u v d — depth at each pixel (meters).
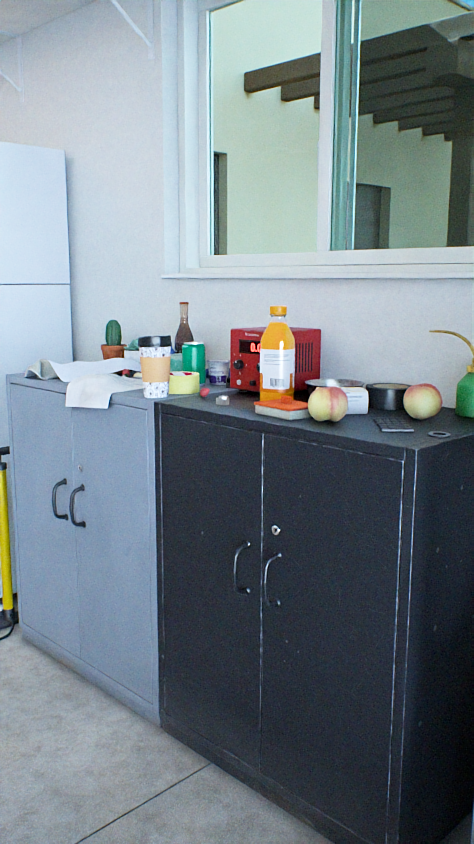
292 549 1.598
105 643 2.179
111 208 2.641
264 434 1.620
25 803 1.756
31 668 2.365
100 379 2.101
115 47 2.513
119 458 2.010
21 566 2.490
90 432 2.094
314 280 2.040
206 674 1.862
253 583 1.698
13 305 2.681
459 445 1.455
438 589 1.473
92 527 2.149
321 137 2.049
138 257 2.568
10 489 2.770
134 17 2.426
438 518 1.435
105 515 2.093
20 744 1.978
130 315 2.642
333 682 1.563
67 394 2.139
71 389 2.129
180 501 1.848
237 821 1.699
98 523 2.124
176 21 2.379
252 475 1.656
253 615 1.712
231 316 2.284
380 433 1.486
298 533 1.580
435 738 1.548
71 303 2.897
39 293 2.746
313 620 1.581
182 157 2.440
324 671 1.577
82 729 2.045
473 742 1.679
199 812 1.727
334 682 1.561
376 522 1.432
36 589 2.436
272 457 1.606
